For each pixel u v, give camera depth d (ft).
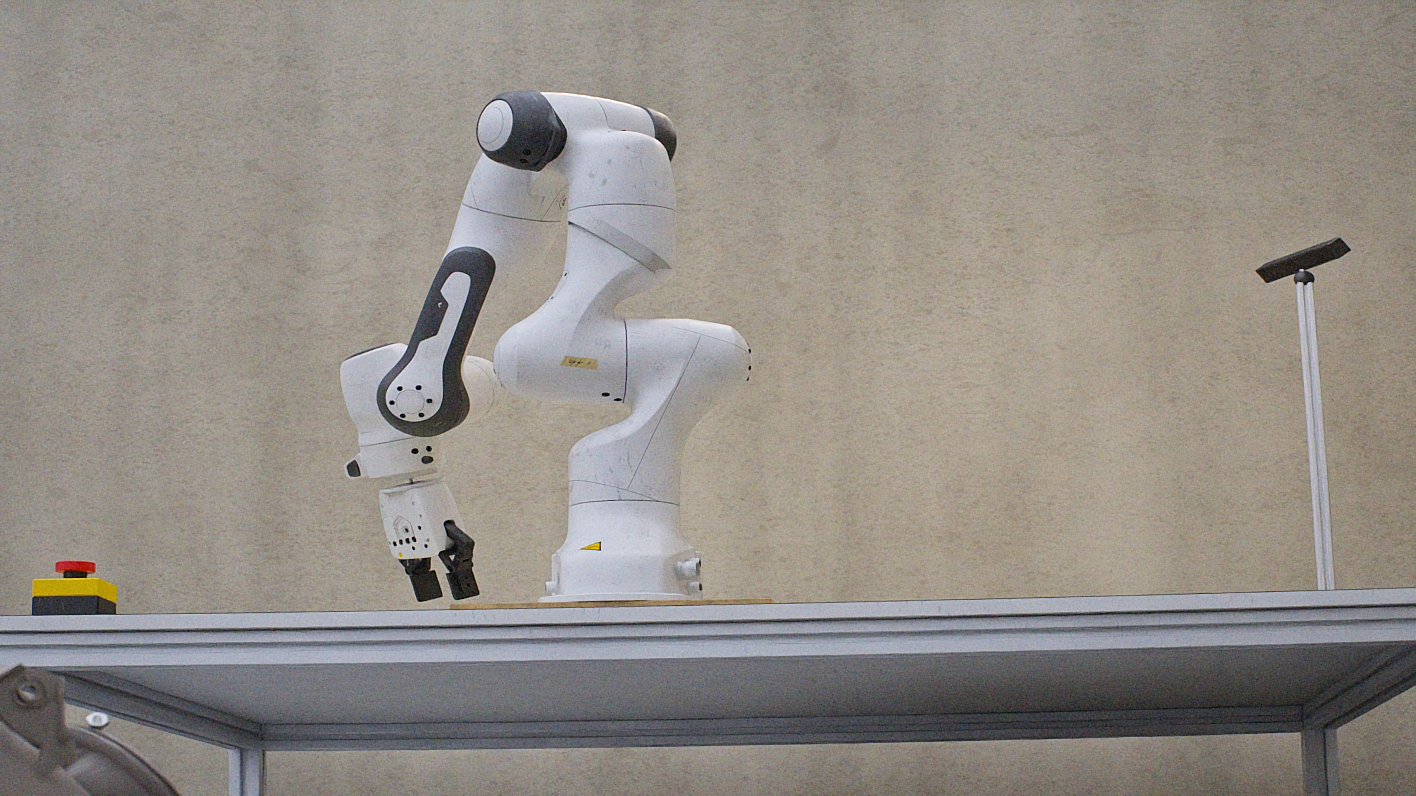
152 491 14.809
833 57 15.088
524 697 12.182
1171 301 14.575
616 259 10.099
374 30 15.372
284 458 14.789
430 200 15.085
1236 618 9.339
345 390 11.070
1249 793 13.891
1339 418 14.337
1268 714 13.249
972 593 14.279
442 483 11.081
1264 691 12.476
